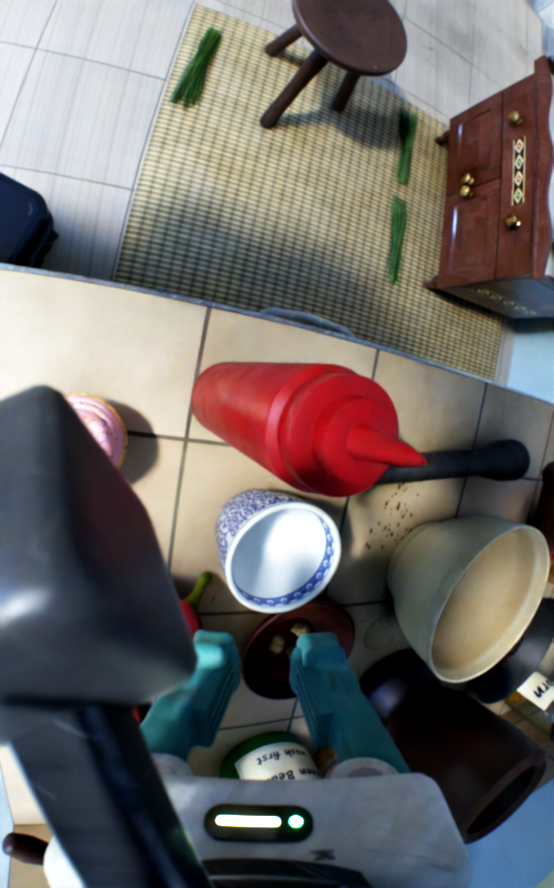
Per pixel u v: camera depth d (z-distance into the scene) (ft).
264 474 1.087
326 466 0.475
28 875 0.815
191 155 2.887
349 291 3.669
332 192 3.411
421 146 3.671
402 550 1.278
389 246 3.743
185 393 0.967
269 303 3.402
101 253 2.820
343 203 3.473
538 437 1.542
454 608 1.360
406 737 1.128
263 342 1.017
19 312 0.784
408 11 3.295
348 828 0.179
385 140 3.503
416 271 3.918
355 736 0.320
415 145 3.642
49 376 0.837
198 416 0.923
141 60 2.546
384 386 1.183
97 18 2.312
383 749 0.301
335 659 0.433
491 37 3.784
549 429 1.567
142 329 0.899
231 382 0.709
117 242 2.848
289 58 2.970
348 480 0.483
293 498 0.928
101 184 2.698
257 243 3.255
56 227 2.645
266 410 0.525
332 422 0.460
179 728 0.327
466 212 3.330
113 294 0.857
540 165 2.495
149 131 2.735
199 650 0.432
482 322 4.402
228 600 1.118
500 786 0.841
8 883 0.769
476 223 3.224
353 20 2.111
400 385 1.205
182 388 0.962
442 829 0.173
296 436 0.480
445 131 3.552
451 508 1.397
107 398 0.898
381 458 0.427
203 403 0.838
